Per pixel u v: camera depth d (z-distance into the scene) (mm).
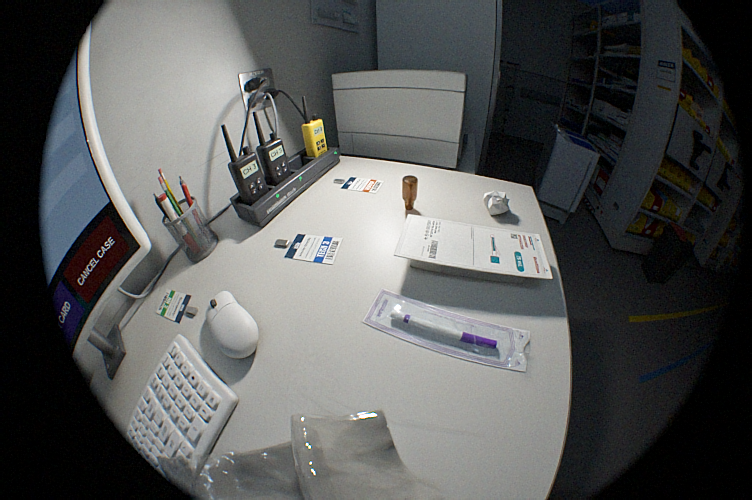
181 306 191
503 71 2471
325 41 596
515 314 209
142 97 153
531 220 350
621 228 999
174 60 186
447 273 270
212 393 102
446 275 267
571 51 1712
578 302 842
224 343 147
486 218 360
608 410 267
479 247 260
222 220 365
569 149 1086
